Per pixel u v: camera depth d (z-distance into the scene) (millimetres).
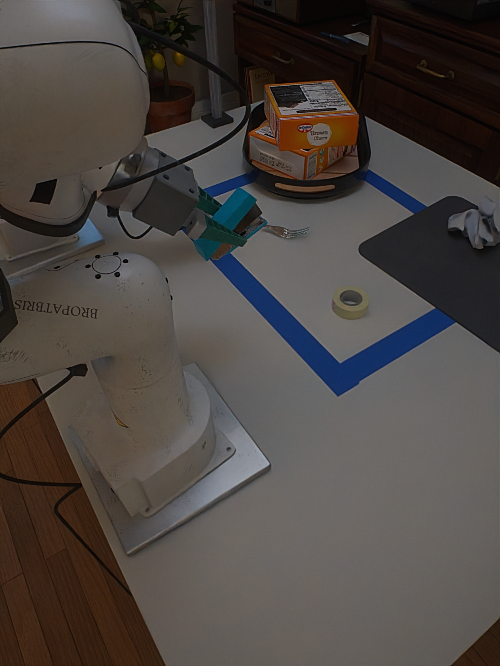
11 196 349
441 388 630
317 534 508
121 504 523
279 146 905
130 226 889
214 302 748
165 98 2273
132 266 362
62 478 1306
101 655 1021
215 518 522
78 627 1059
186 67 2491
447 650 431
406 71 1268
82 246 833
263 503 532
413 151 1056
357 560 489
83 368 412
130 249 842
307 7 1607
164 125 2292
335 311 723
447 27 1094
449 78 1156
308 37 1608
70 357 358
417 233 847
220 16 2414
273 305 740
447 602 459
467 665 989
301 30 1627
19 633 1051
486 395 620
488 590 464
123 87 190
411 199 927
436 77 1193
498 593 462
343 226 872
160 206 463
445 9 1096
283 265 803
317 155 923
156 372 412
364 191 949
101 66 182
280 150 908
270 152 955
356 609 458
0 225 762
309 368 658
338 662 428
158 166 459
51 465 1333
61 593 1109
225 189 964
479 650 1007
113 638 1044
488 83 1081
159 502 512
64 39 175
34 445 1376
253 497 537
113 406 452
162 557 496
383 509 524
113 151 211
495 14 1094
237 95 2750
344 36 1571
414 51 1213
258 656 433
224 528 515
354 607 459
